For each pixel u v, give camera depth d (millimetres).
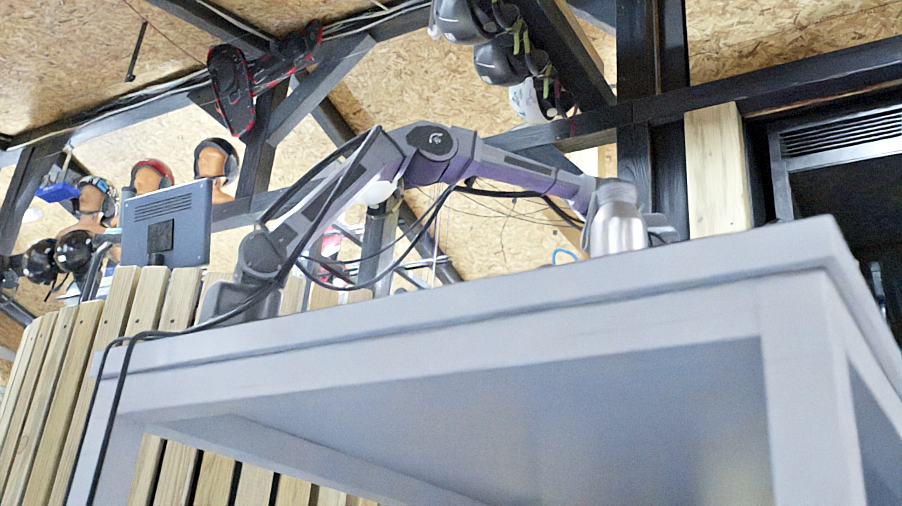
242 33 4071
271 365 814
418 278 4301
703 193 2722
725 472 1131
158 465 1538
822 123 2777
